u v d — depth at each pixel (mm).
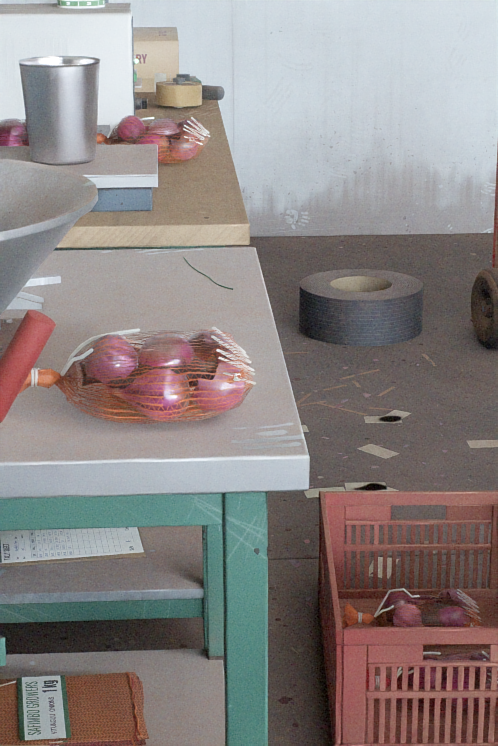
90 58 2749
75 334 1965
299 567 3376
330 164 6305
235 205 2706
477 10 6147
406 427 4213
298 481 1568
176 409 1615
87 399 1629
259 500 1604
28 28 3233
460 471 3906
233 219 2599
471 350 4877
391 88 6223
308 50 6159
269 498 3744
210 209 2676
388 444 4090
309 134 6262
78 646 3038
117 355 1614
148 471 1556
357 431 4185
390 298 4896
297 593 3255
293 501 3726
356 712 2609
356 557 3169
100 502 1602
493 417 4286
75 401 1719
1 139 3038
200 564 2897
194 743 2306
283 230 6379
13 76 3260
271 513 3658
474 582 3187
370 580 3313
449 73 6218
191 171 3009
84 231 2554
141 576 2849
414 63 6198
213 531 2477
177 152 3041
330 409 4355
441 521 3140
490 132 6300
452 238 6340
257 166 6291
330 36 6147
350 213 6372
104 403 1712
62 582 2827
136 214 2640
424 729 2623
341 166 6310
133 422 1624
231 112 6218
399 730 2706
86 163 2729
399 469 3920
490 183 6366
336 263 5950
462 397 4448
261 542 1619
